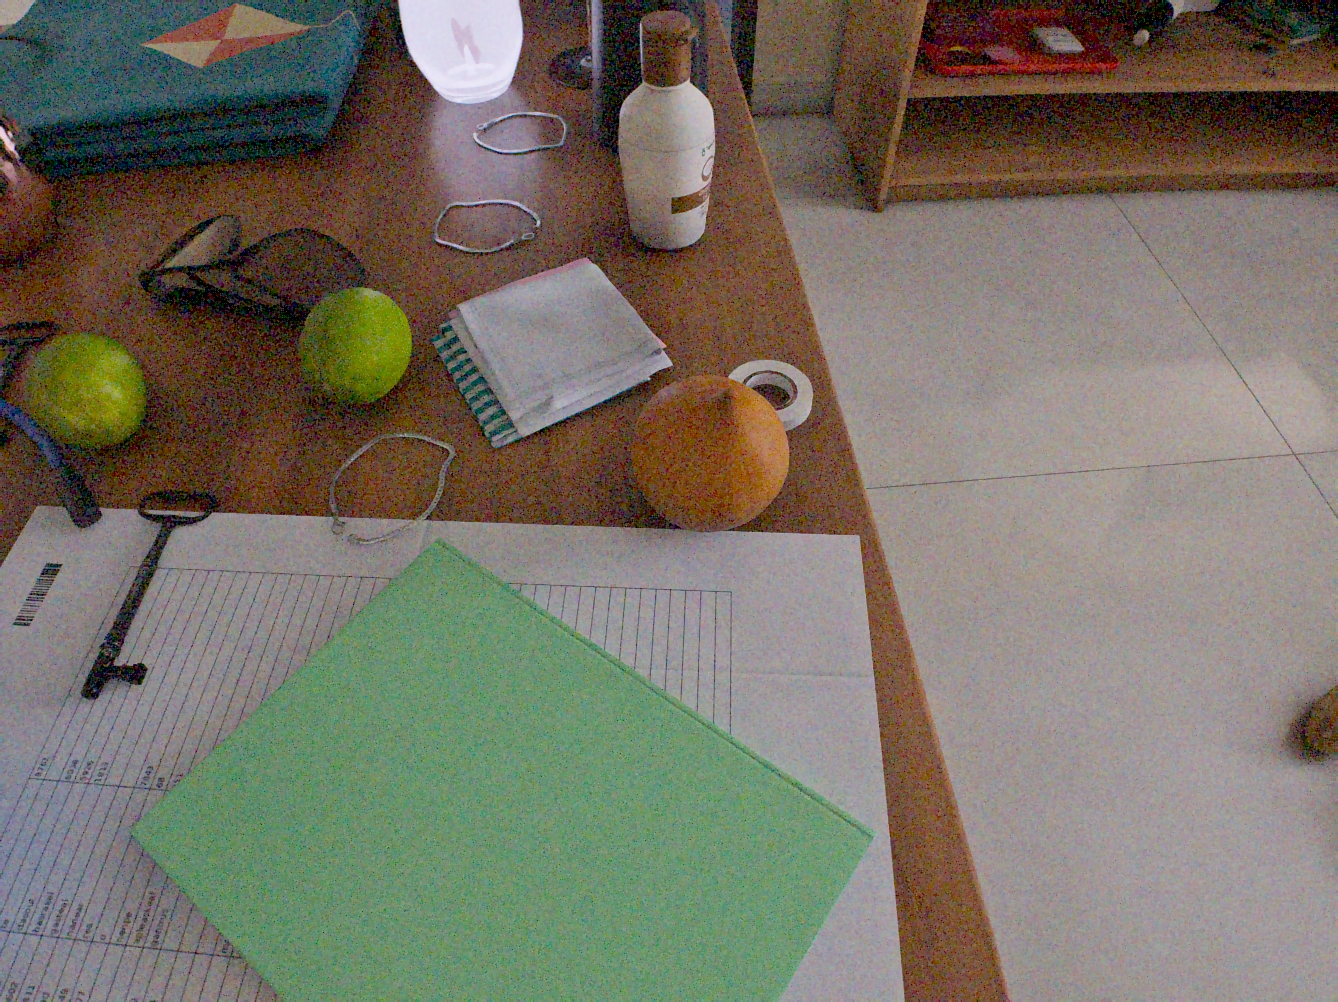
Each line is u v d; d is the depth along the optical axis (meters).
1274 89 1.664
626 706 0.335
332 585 0.383
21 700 0.348
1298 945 0.936
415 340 0.484
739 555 0.390
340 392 0.418
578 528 0.401
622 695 0.338
